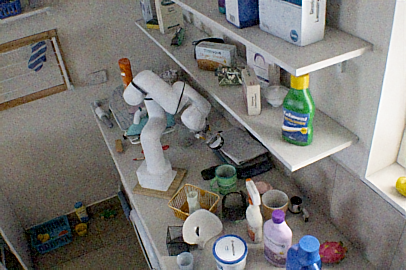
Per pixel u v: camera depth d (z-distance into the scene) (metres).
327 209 1.411
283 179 1.644
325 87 1.202
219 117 2.093
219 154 1.763
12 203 2.501
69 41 2.141
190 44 1.846
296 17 0.949
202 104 1.411
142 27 2.131
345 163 1.234
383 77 0.944
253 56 1.391
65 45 2.142
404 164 1.150
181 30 1.880
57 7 2.019
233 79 1.440
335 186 1.314
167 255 1.386
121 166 1.840
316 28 0.973
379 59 0.952
